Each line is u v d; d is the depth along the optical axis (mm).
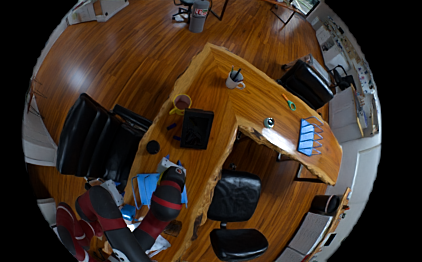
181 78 873
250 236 793
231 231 878
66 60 1459
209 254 1362
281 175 1680
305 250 971
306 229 1339
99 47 1607
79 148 618
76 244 119
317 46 2610
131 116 863
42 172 1032
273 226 1543
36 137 709
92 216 261
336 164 996
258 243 696
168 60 1714
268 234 1512
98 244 1090
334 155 1004
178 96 759
